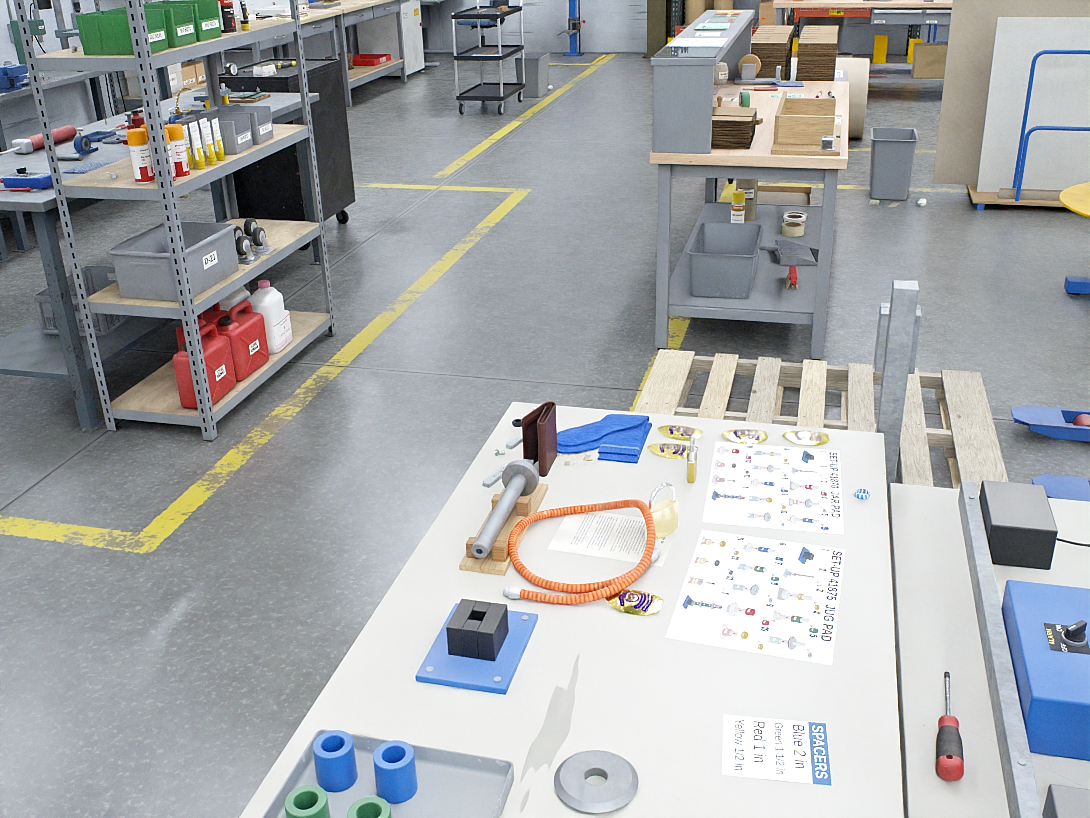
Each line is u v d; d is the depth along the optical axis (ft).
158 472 12.452
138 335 14.399
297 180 19.408
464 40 45.120
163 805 7.828
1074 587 5.011
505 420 6.713
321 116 19.985
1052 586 5.024
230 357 13.561
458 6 44.591
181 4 12.212
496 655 4.564
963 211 21.297
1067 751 4.416
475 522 5.632
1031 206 21.492
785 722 4.212
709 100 13.580
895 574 5.666
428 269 18.945
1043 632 4.719
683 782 3.947
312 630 9.670
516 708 4.335
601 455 6.230
